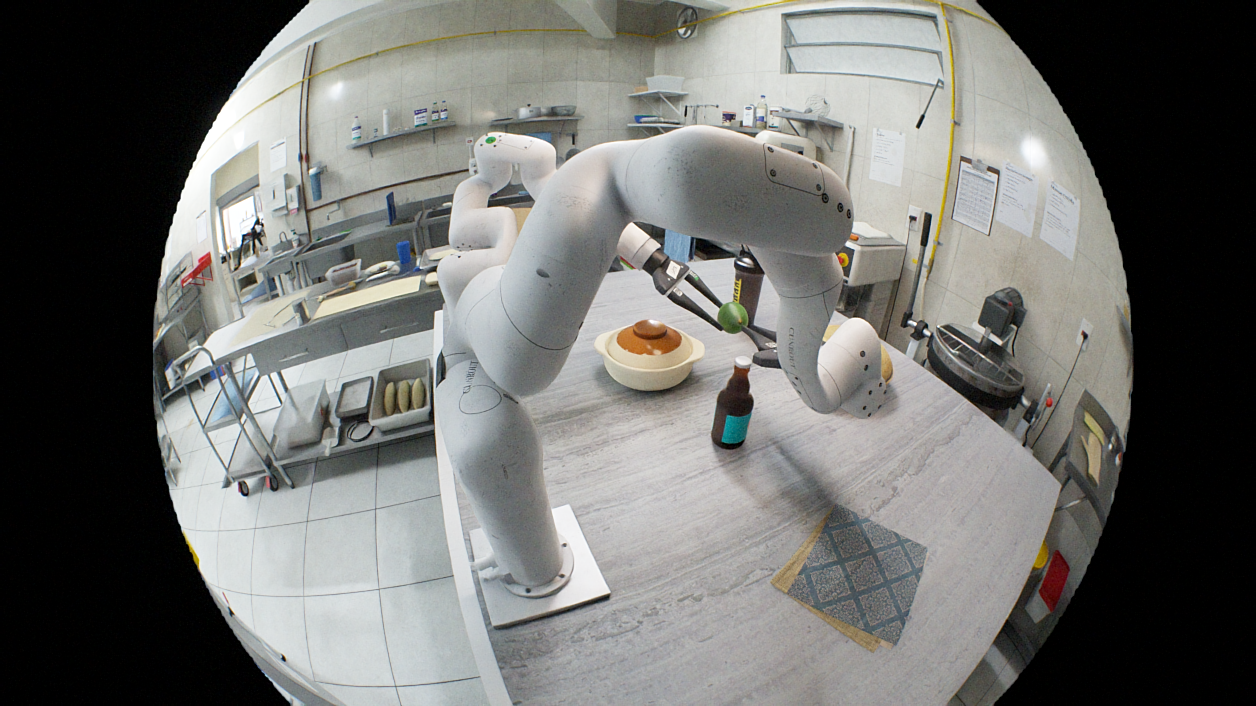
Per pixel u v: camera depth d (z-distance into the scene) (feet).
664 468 2.352
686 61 9.040
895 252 5.099
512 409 1.178
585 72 9.810
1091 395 2.403
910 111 4.343
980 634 1.090
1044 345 3.324
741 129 7.198
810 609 1.518
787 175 0.842
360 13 3.641
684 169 0.771
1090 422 2.231
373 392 5.652
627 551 1.855
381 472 5.481
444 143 9.217
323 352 4.121
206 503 3.441
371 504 4.898
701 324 3.938
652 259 2.778
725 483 2.252
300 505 4.495
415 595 3.814
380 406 5.682
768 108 7.199
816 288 1.274
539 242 0.962
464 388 1.208
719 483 2.253
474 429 1.079
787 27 5.846
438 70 7.856
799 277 1.258
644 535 1.942
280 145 6.265
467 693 2.850
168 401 5.148
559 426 2.637
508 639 1.384
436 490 5.354
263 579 3.020
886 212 5.574
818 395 1.504
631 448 2.490
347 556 4.015
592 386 3.029
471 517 1.951
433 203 9.961
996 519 1.744
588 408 2.809
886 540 1.799
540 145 2.527
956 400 2.914
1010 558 1.441
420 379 6.316
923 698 0.913
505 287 1.019
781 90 6.664
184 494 3.033
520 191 11.045
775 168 0.828
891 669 1.137
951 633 1.187
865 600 1.504
